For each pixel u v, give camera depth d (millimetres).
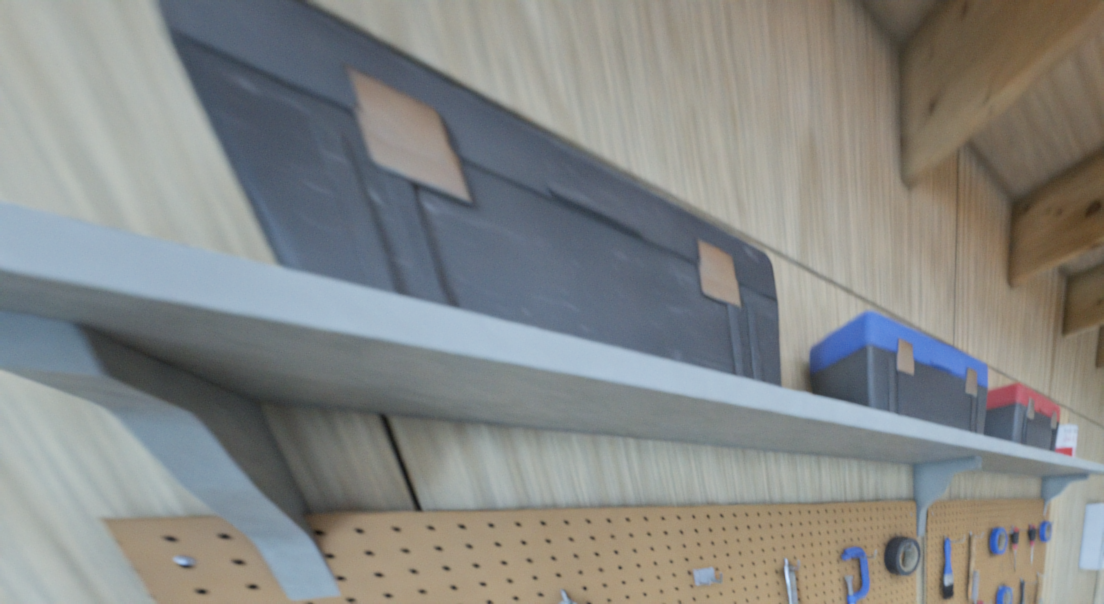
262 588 358
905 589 1124
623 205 345
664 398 375
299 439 371
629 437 567
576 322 337
